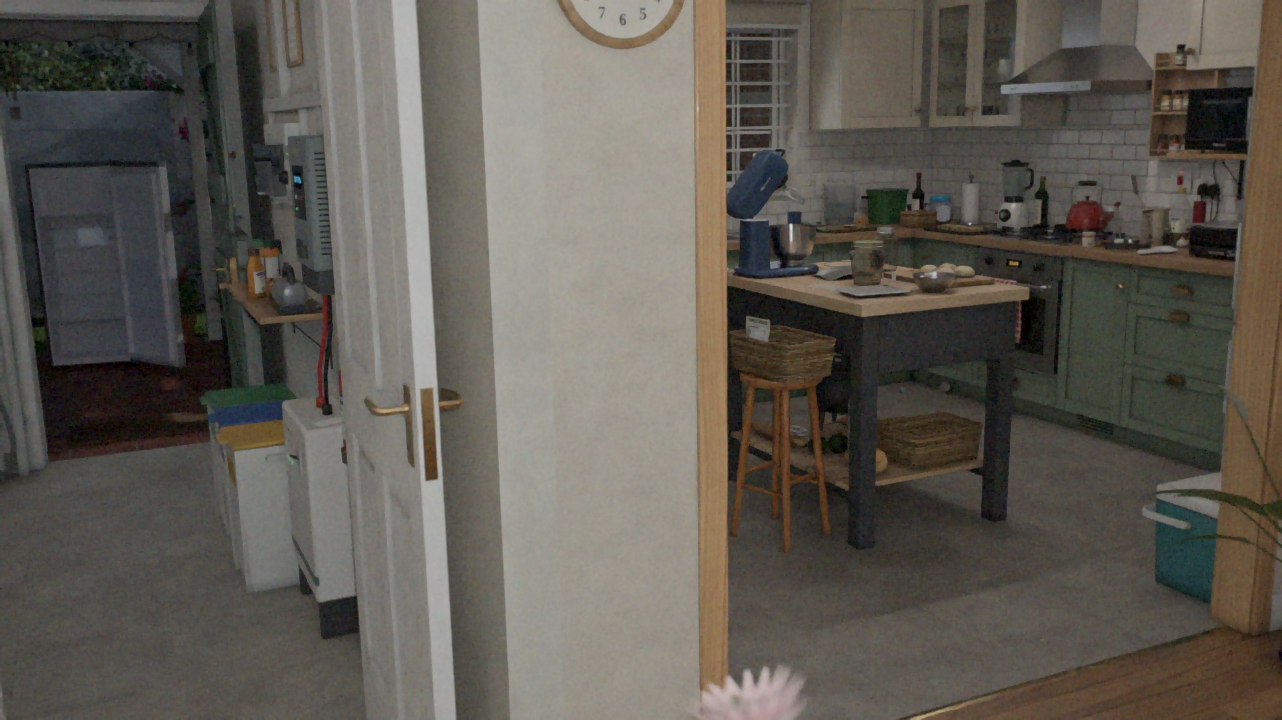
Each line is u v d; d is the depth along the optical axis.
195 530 4.487
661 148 2.327
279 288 3.753
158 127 9.966
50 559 4.214
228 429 3.949
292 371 4.773
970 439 4.422
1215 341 4.846
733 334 4.211
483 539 2.453
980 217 6.873
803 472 4.462
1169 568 3.757
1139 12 5.708
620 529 2.441
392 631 2.496
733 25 6.428
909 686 3.148
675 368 2.430
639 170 2.315
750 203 4.575
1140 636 3.422
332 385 3.940
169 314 7.290
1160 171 5.686
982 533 4.290
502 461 2.298
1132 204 5.860
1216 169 5.403
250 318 5.628
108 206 7.543
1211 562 3.605
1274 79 3.158
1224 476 3.432
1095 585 3.798
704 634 2.562
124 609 3.757
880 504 4.634
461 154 2.308
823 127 6.657
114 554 4.249
